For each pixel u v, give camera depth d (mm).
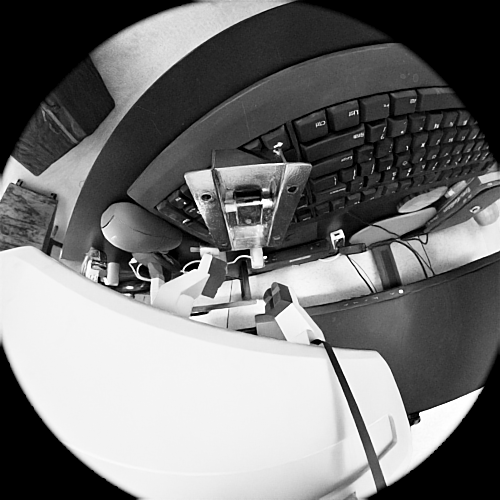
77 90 177
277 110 71
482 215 166
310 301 594
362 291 513
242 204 126
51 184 551
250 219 148
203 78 55
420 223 281
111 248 223
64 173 547
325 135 86
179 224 168
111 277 272
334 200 156
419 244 435
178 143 87
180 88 58
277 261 366
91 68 176
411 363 231
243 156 89
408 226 294
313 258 388
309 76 52
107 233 136
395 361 251
